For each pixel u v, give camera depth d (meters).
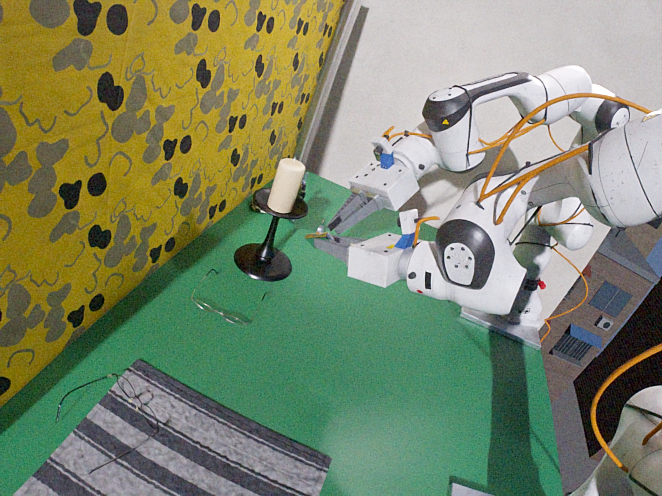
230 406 0.664
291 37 1.019
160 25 0.525
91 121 0.486
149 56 0.540
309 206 1.379
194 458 0.555
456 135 0.771
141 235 0.753
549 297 1.797
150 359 0.680
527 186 0.556
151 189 0.721
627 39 1.249
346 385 0.794
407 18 1.466
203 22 0.625
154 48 0.541
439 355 0.963
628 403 0.449
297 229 1.230
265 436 0.635
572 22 1.292
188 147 0.788
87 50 0.416
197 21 0.607
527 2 1.312
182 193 0.851
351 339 0.912
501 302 0.565
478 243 0.523
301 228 1.242
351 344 0.899
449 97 0.743
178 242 0.933
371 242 0.712
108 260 0.670
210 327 0.799
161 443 0.554
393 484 0.632
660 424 0.362
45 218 0.471
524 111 0.816
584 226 0.955
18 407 0.492
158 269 0.880
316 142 1.787
